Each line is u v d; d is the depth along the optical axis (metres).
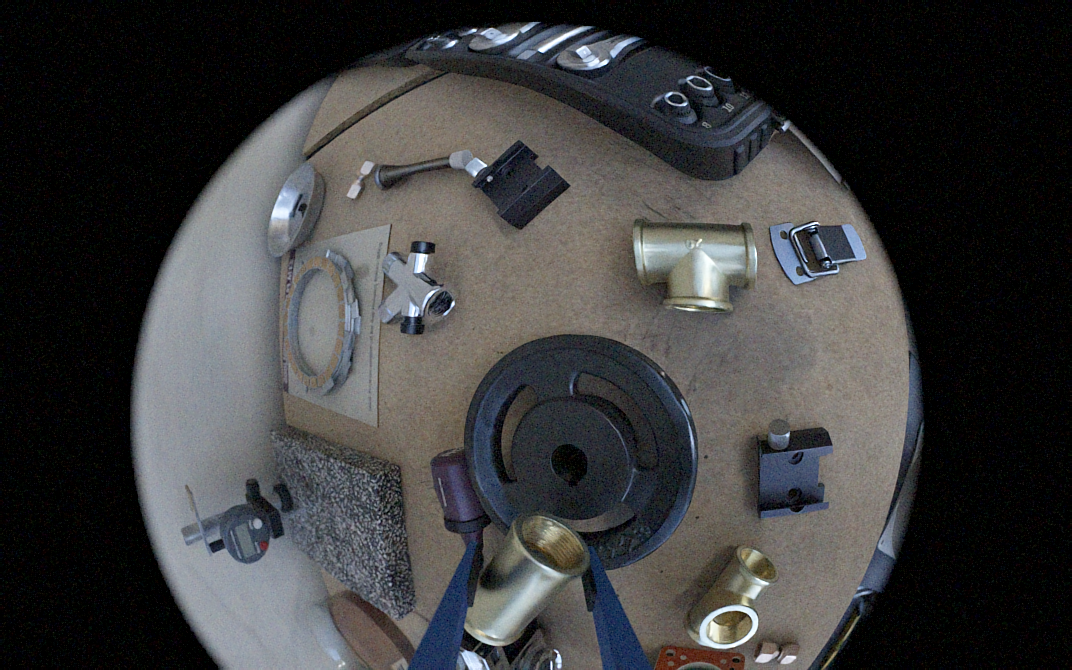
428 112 0.215
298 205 0.307
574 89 0.127
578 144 0.176
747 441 0.171
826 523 0.152
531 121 0.183
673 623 0.210
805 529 0.160
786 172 0.122
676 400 0.152
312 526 0.344
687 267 0.141
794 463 0.153
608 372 0.167
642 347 0.189
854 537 0.140
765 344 0.157
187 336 0.254
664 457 0.162
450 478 0.224
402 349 0.268
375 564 0.295
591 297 0.196
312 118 0.302
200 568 0.263
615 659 0.090
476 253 0.223
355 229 0.272
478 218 0.217
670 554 0.203
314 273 0.303
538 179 0.172
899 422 0.115
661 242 0.143
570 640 0.252
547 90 0.156
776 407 0.161
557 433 0.183
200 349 0.276
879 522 0.128
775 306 0.150
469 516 0.232
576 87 0.125
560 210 0.192
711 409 0.178
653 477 0.168
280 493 0.346
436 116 0.212
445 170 0.220
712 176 0.140
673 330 0.180
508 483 0.208
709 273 0.137
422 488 0.287
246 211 0.284
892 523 0.164
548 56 0.133
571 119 0.172
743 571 0.154
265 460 0.379
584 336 0.165
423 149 0.224
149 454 0.204
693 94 0.108
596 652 0.243
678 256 0.142
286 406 0.380
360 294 0.277
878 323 0.115
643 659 0.089
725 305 0.140
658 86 0.116
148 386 0.200
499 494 0.210
